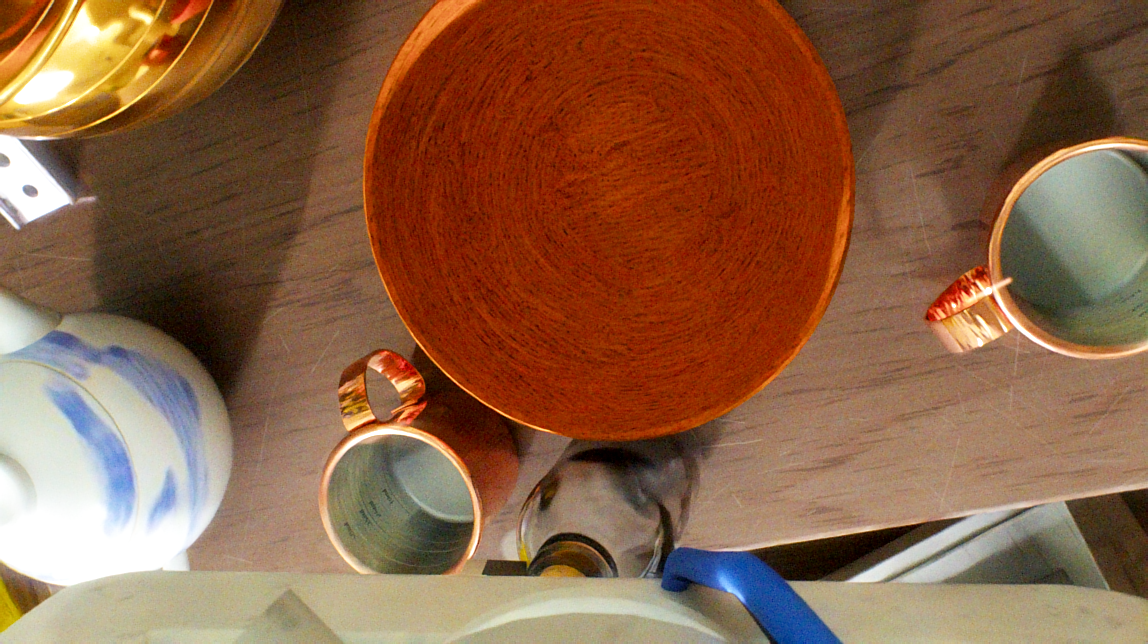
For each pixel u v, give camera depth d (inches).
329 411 13.57
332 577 7.89
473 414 12.48
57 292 14.17
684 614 5.66
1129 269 10.79
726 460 12.40
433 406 12.35
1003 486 11.67
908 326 11.51
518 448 13.03
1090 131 10.61
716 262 11.32
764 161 10.79
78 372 11.63
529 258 11.76
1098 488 11.43
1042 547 37.18
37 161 13.14
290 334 13.44
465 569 9.54
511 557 13.42
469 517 13.39
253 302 13.46
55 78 9.66
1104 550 30.28
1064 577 36.47
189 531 12.52
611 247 11.78
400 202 10.85
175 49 9.93
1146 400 11.09
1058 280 10.99
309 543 14.14
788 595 4.33
